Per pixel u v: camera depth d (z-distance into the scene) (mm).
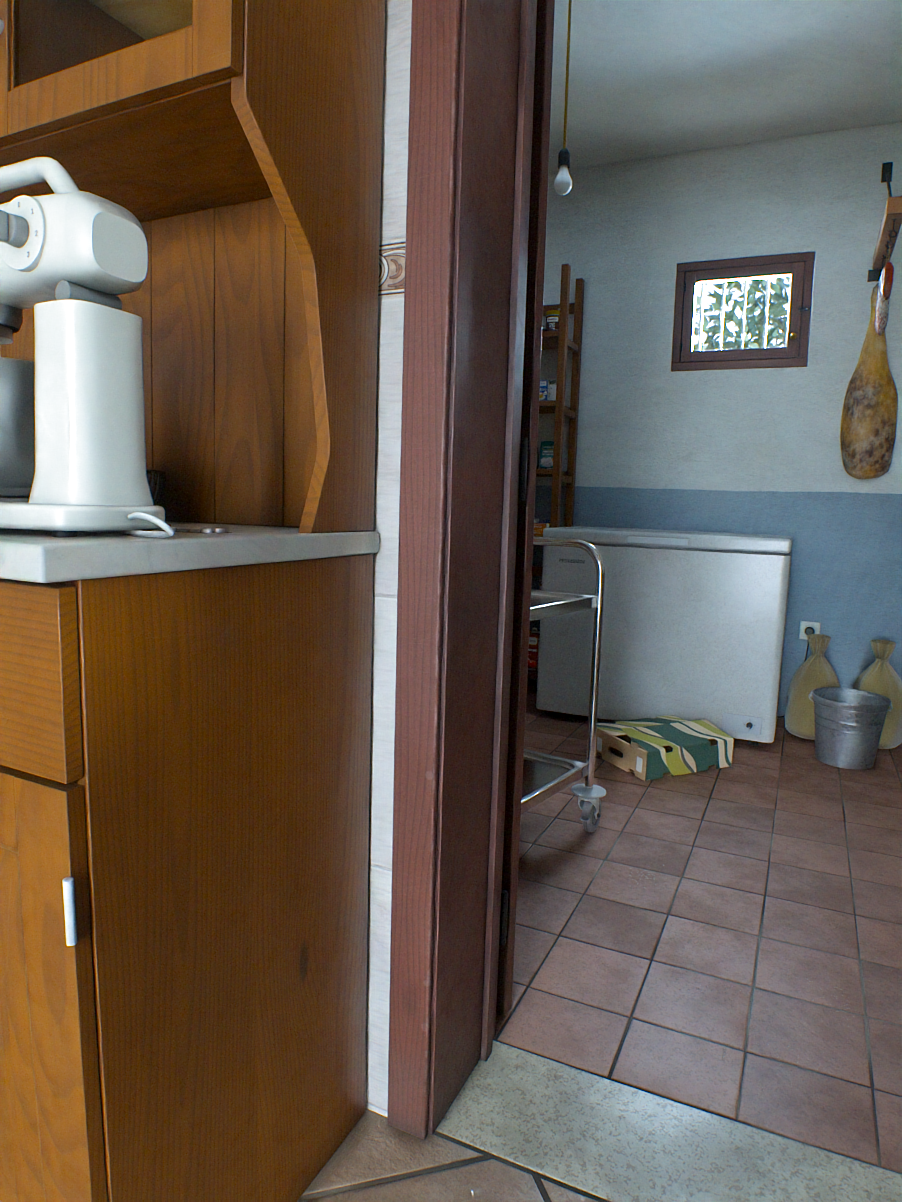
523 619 1278
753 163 3304
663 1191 1019
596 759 2837
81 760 634
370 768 1083
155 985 726
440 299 948
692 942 1638
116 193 1030
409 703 1028
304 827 937
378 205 971
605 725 2908
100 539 665
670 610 3070
